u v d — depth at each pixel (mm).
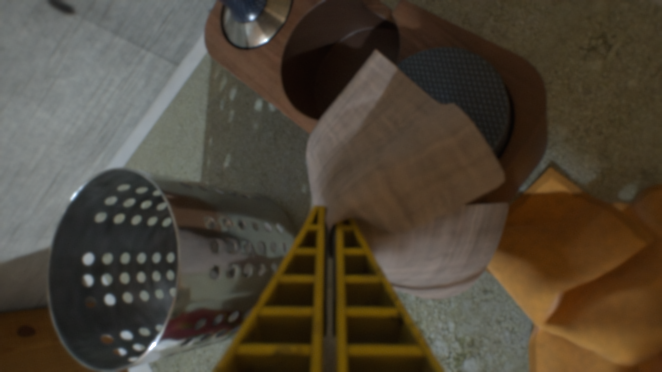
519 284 234
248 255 279
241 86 399
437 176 130
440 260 191
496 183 128
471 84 198
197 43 437
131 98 596
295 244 130
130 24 523
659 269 211
